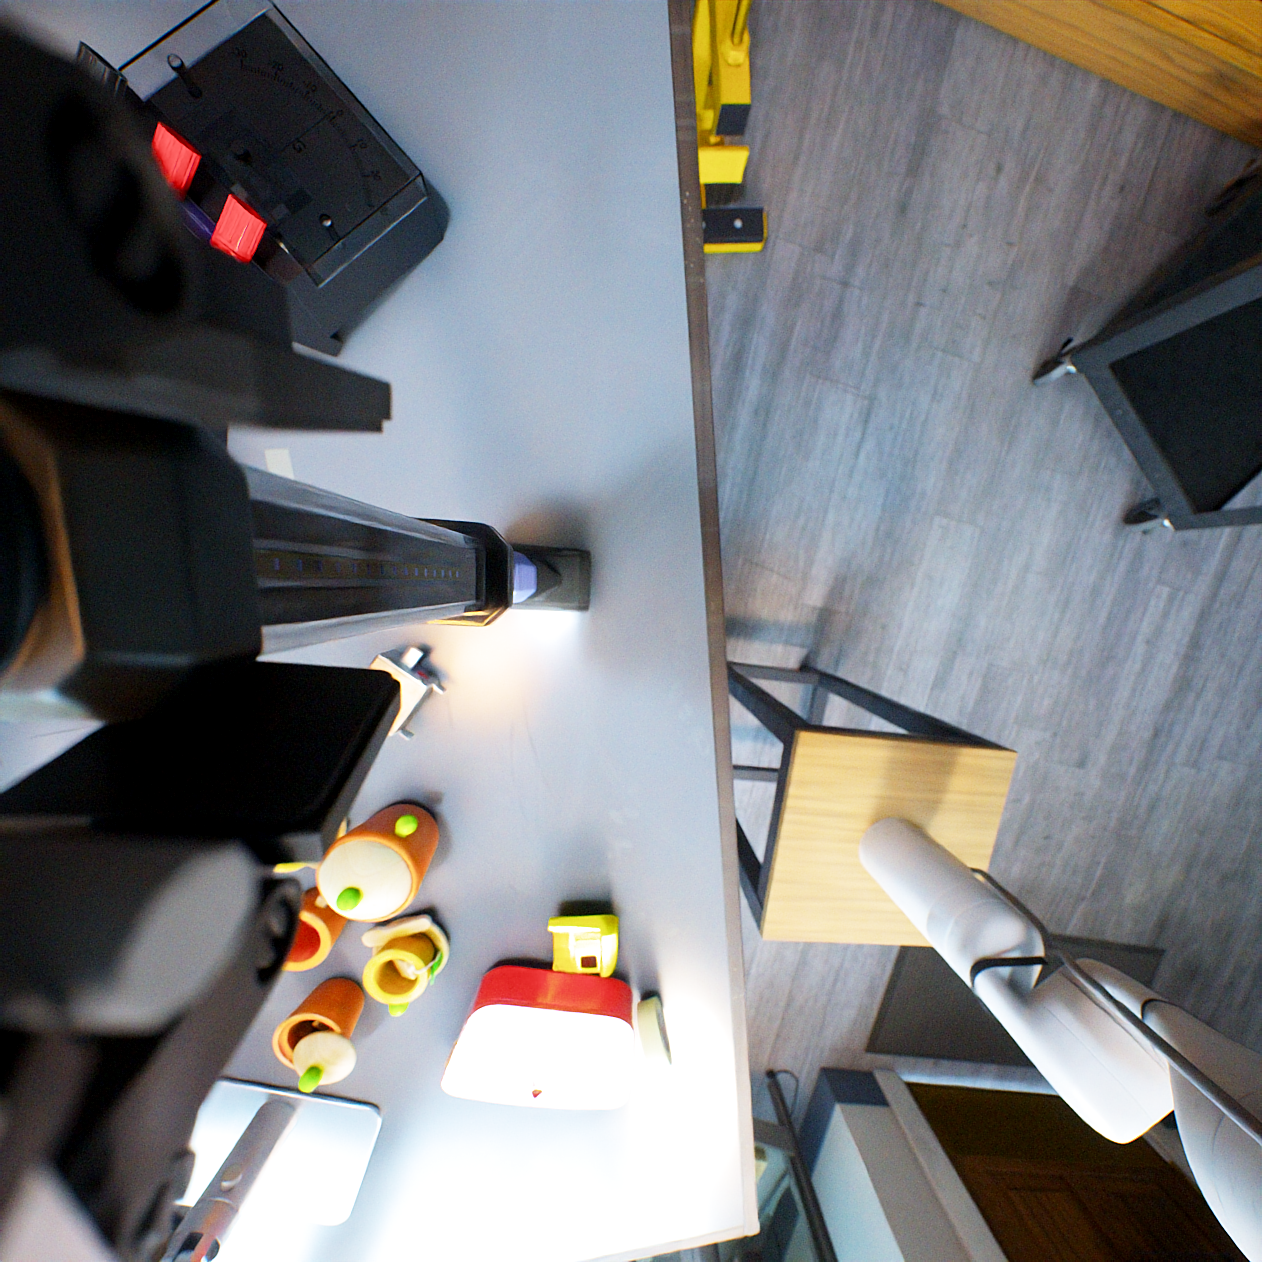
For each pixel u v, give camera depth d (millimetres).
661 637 399
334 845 333
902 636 1341
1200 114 1158
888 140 1108
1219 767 1543
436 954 411
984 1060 1664
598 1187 501
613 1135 490
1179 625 1430
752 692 821
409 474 356
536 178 330
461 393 350
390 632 376
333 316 309
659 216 342
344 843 333
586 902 438
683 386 365
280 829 53
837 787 626
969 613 1350
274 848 53
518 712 398
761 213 1059
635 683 404
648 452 371
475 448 358
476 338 344
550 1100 445
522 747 404
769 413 1192
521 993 406
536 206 333
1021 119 1130
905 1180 1317
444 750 398
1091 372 1090
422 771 399
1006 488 1294
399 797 401
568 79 322
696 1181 514
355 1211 474
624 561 385
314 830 54
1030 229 1178
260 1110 428
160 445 50
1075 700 1440
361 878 323
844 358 1187
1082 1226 1314
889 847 596
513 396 354
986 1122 1543
